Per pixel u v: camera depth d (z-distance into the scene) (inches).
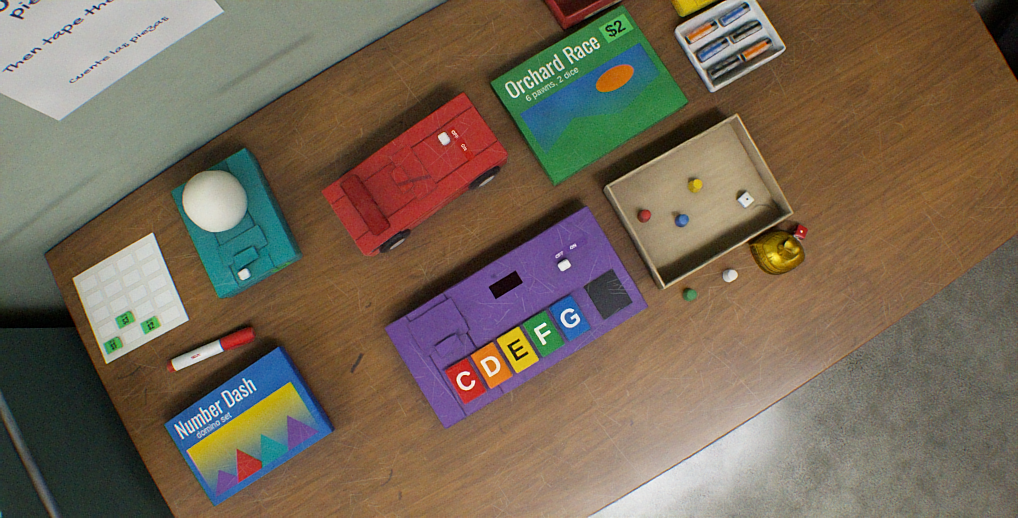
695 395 44.97
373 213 42.29
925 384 75.05
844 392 74.90
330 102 45.75
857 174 45.92
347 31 42.90
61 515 37.73
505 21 46.19
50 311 55.60
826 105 46.16
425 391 43.22
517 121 44.70
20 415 41.91
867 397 74.89
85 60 29.84
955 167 46.05
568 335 43.24
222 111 43.05
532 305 43.59
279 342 44.83
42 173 36.15
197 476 42.58
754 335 45.23
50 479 41.52
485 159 43.27
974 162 46.10
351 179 42.39
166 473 44.21
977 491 74.39
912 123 46.18
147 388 44.52
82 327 44.68
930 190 45.93
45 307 54.09
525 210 45.50
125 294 44.77
